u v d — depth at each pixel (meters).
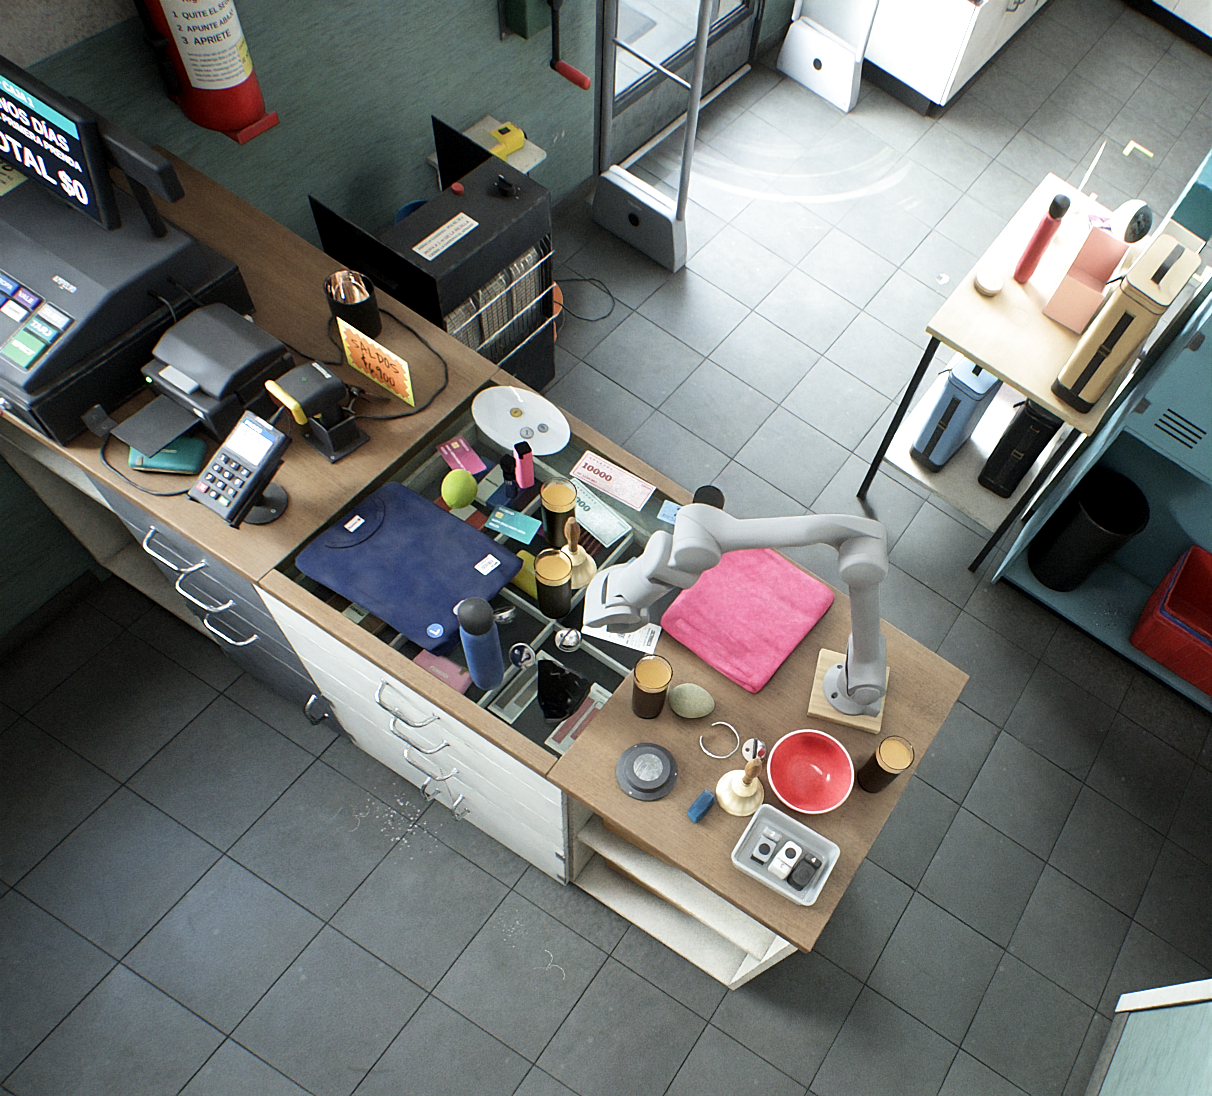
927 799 2.636
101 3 1.584
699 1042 2.238
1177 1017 2.230
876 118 3.803
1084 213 2.654
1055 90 4.183
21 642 2.223
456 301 2.177
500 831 2.105
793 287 3.312
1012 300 2.435
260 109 1.776
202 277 1.556
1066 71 4.264
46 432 1.475
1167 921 2.660
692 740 1.559
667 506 1.731
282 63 1.944
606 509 1.698
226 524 1.446
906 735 1.657
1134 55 4.455
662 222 3.054
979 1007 2.433
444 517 1.592
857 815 1.574
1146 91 4.354
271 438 1.446
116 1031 1.977
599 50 2.853
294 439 1.607
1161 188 4.074
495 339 2.468
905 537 2.986
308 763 2.283
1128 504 2.766
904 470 2.813
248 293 1.647
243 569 1.495
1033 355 2.371
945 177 3.756
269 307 1.701
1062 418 2.329
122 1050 1.966
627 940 2.293
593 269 3.127
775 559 1.714
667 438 2.922
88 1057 1.947
